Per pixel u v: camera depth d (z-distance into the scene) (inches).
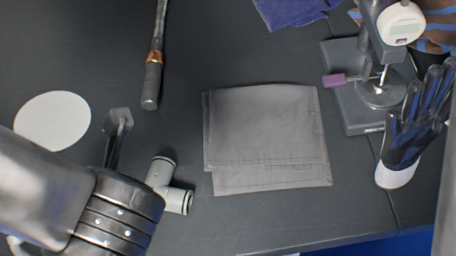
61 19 40.14
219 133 34.33
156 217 16.64
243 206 32.14
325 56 37.35
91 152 33.86
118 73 37.46
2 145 13.41
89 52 38.44
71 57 38.12
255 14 41.10
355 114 34.61
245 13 41.12
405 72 36.72
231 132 34.63
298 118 35.42
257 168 33.29
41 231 14.30
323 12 41.39
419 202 32.67
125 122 19.36
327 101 36.71
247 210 32.00
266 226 31.48
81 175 15.21
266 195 32.59
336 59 37.16
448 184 11.12
